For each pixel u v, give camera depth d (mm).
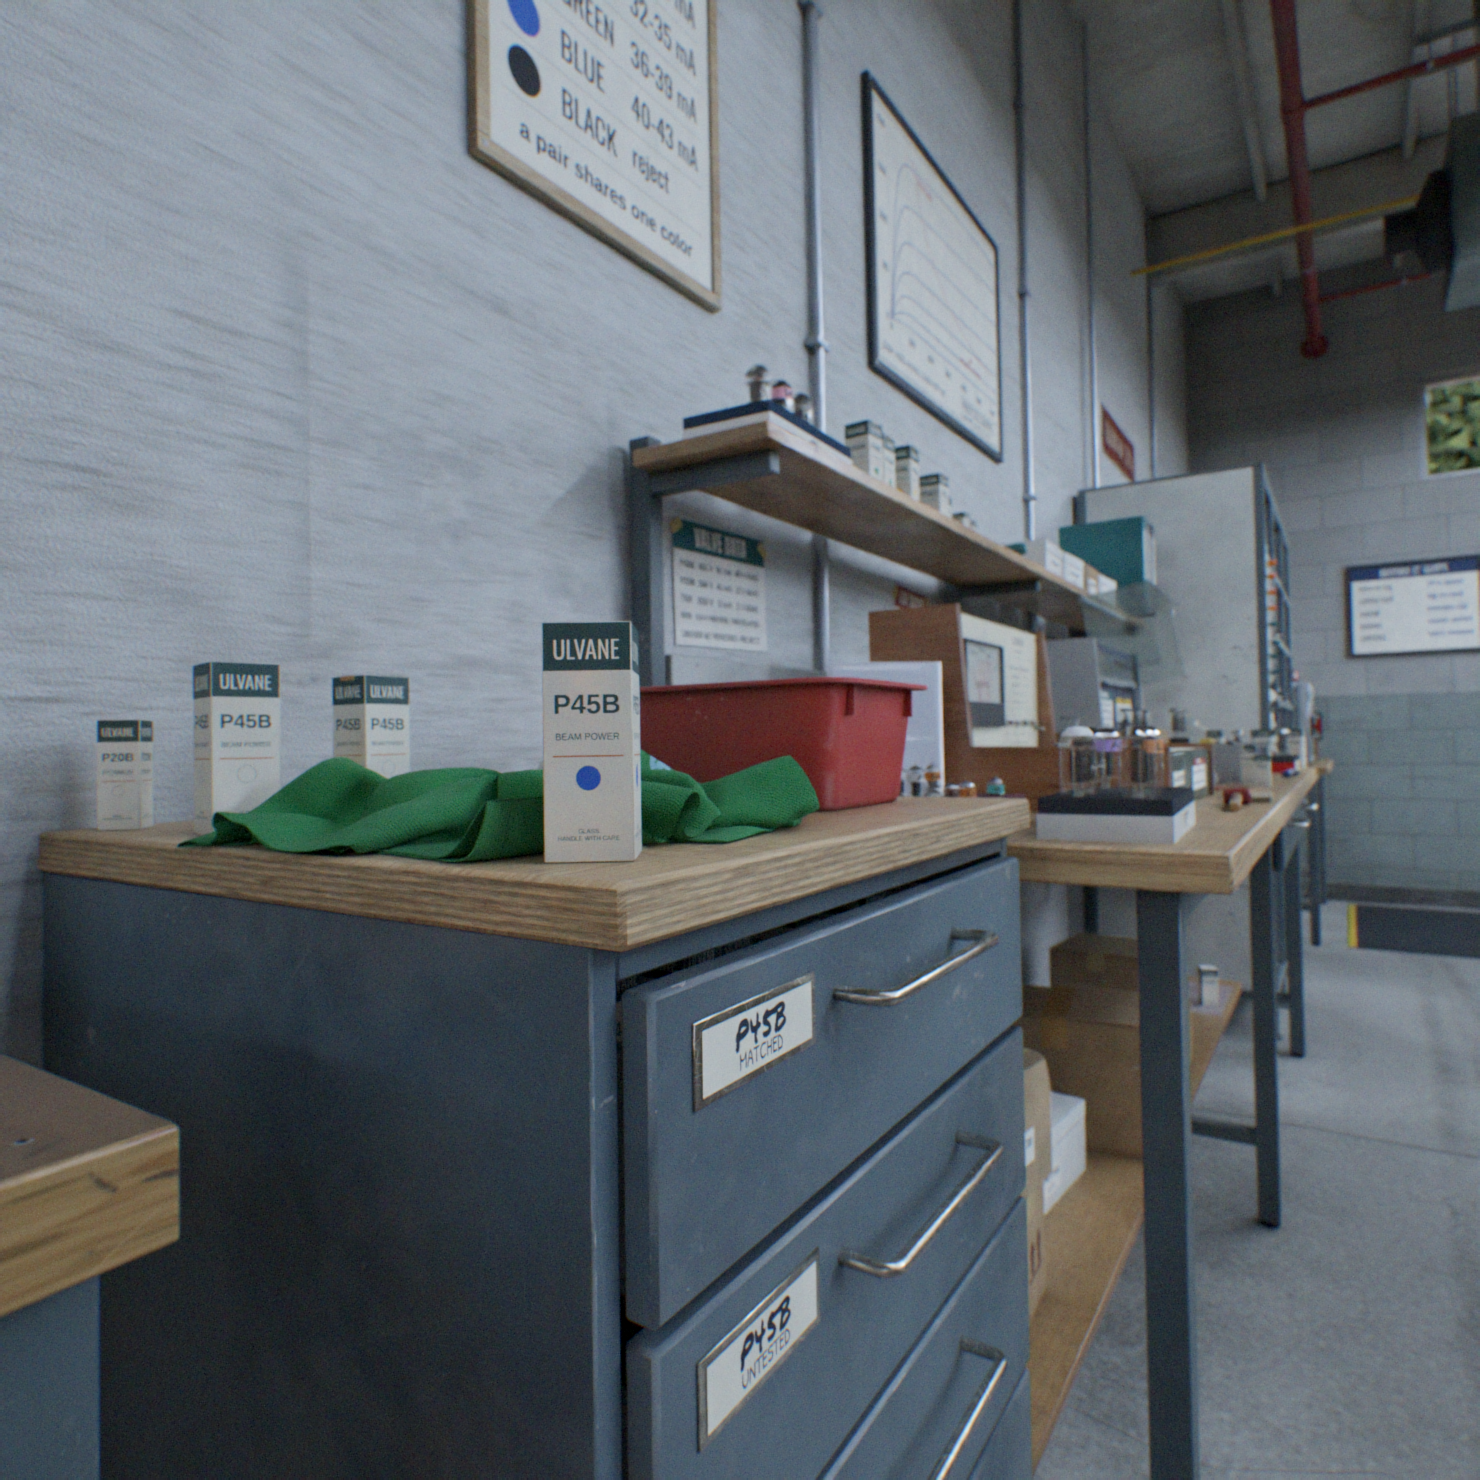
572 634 475
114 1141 266
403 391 1014
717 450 1193
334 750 812
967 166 2590
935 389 2307
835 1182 581
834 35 1917
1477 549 5294
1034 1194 1321
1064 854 948
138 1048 634
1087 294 3787
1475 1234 1879
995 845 889
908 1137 657
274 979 548
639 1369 425
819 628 1770
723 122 1560
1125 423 4382
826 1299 552
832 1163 563
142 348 795
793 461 1245
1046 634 3141
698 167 1474
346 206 962
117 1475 644
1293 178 3944
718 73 1551
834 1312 560
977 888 790
